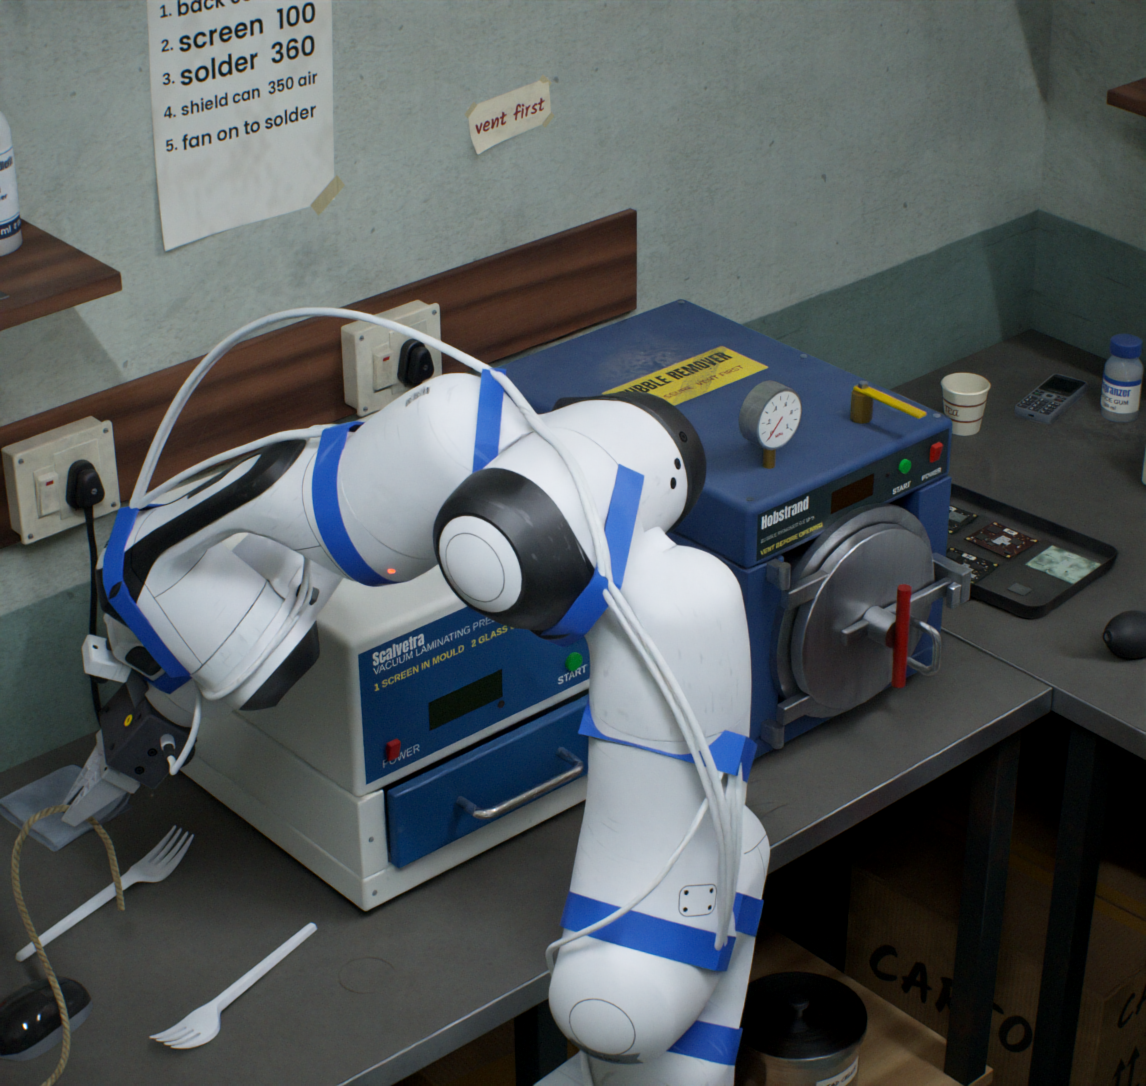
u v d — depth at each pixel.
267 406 2.562
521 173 2.694
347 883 2.305
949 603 2.551
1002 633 2.735
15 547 2.432
